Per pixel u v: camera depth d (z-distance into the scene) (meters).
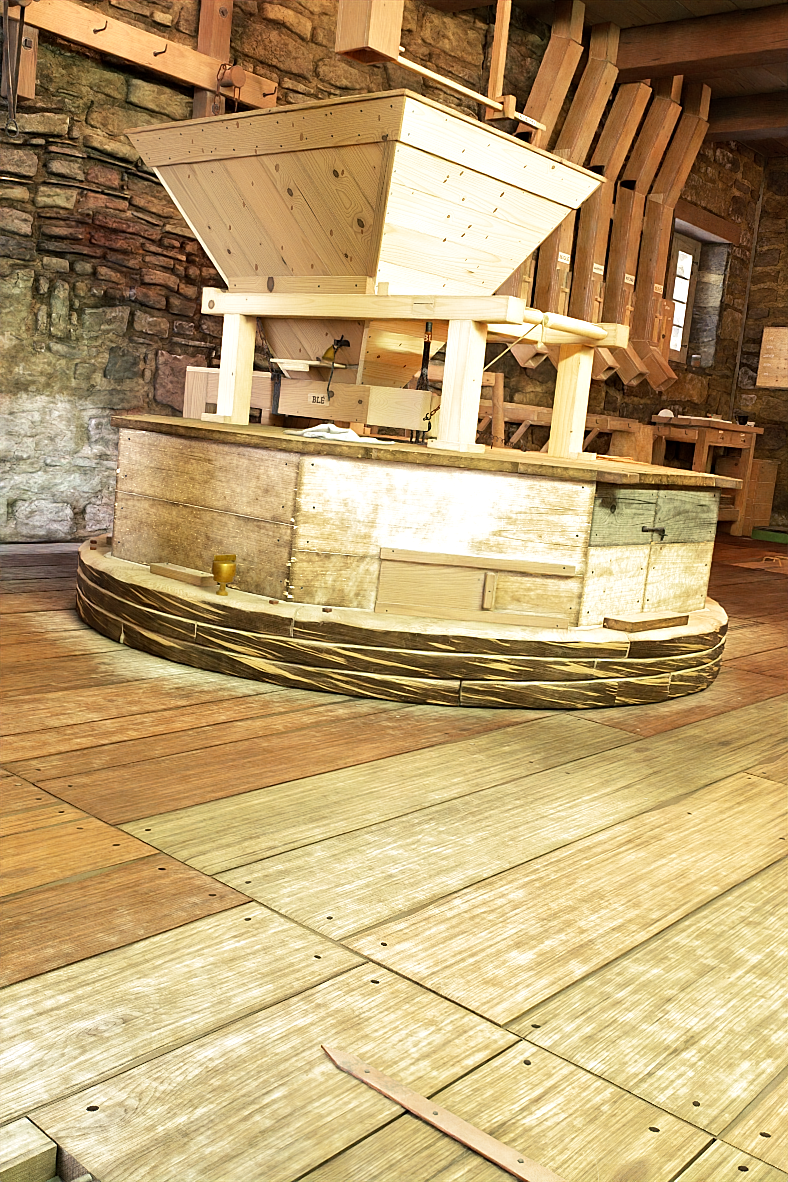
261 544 2.898
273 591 2.877
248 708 2.572
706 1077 1.249
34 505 4.827
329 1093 1.149
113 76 4.744
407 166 3.236
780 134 7.950
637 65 6.837
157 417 3.674
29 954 1.368
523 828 1.976
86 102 4.704
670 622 3.072
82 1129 1.053
